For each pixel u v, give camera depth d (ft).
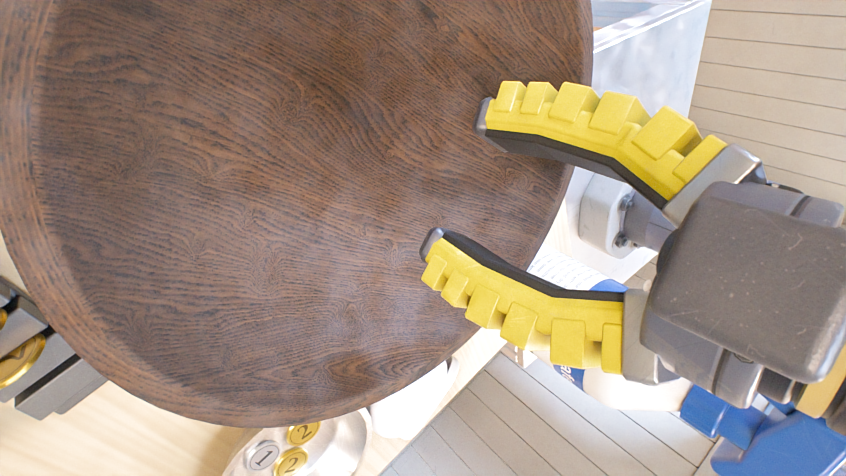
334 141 0.751
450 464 5.847
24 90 0.349
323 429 1.055
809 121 6.052
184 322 0.578
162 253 0.563
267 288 0.717
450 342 0.858
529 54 0.791
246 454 0.936
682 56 2.087
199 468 0.891
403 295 0.874
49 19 0.343
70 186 0.422
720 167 0.346
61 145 0.401
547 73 0.805
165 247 0.568
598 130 0.422
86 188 0.446
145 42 0.472
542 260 0.973
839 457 0.599
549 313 0.419
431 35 0.756
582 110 0.440
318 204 0.778
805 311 0.217
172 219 0.578
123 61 0.454
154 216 0.550
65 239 0.414
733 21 5.993
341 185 0.793
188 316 0.588
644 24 1.857
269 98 0.656
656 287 0.262
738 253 0.238
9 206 0.371
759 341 0.226
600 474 5.269
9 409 0.642
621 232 2.037
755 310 0.229
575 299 0.411
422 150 0.865
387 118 0.799
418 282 0.890
